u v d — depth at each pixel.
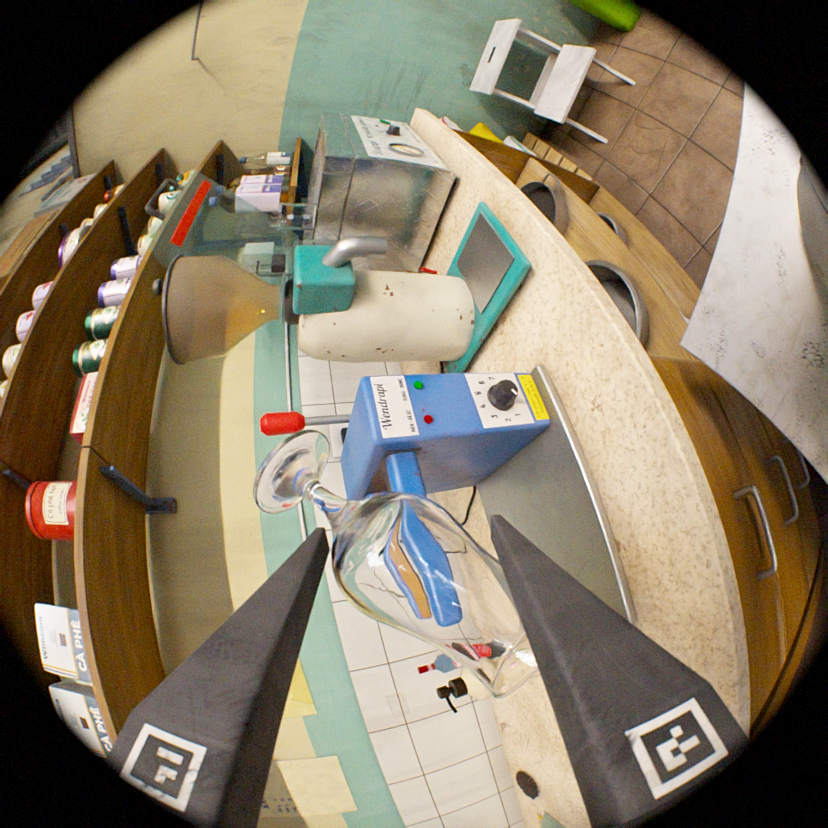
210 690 0.052
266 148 1.119
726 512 0.257
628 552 0.303
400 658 0.581
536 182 0.808
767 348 0.191
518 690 0.476
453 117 1.188
